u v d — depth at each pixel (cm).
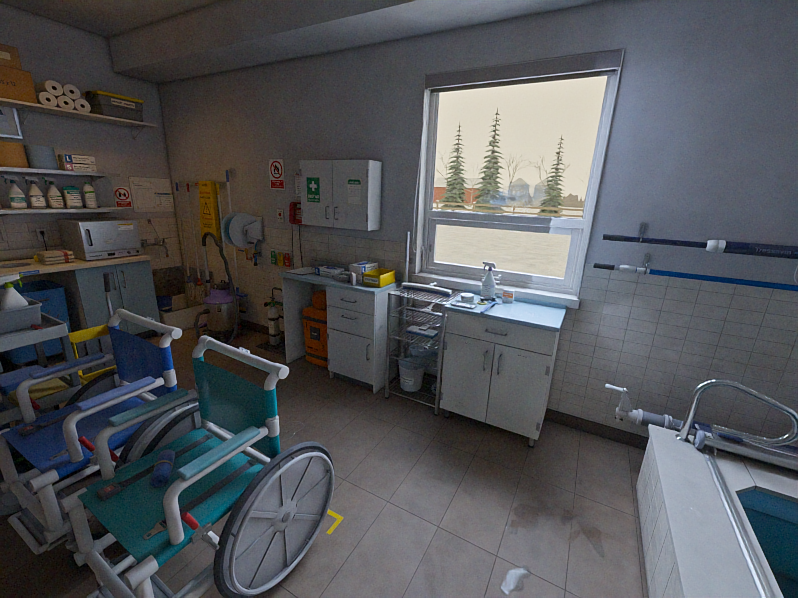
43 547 146.4
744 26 174.7
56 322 189.1
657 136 200.3
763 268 191.8
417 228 284.5
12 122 306.8
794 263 185.6
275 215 357.4
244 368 328.4
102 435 131.2
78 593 143.9
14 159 295.2
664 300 216.3
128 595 120.1
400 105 268.3
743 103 181.0
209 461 116.2
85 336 228.9
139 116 361.8
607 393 244.5
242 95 341.6
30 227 327.8
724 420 215.8
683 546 129.0
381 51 265.7
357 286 279.3
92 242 327.5
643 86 198.2
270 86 322.9
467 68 239.8
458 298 257.8
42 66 317.5
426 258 299.4
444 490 201.6
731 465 170.5
